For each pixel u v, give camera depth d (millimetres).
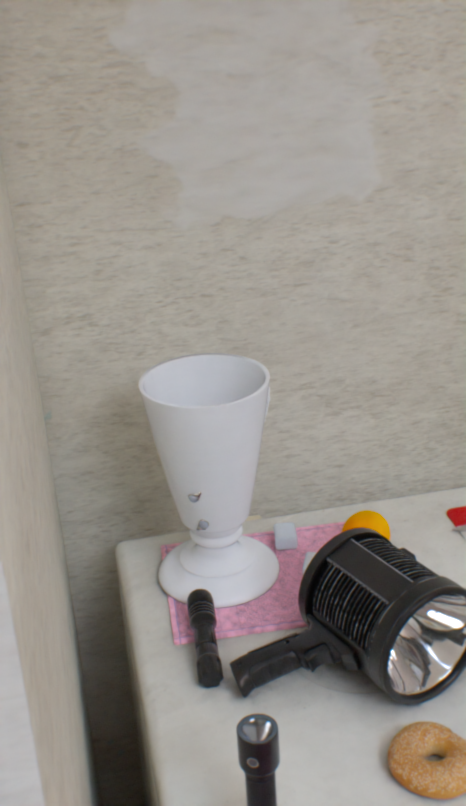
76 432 1438
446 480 1605
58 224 1307
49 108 1245
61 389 1405
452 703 1112
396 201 1388
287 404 1488
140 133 1280
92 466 1467
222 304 1400
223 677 1148
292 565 1347
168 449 1206
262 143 1316
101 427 1443
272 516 1568
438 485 1606
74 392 1411
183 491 1236
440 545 1379
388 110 1332
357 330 1460
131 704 1668
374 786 1016
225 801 1009
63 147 1268
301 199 1359
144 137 1283
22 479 644
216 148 1307
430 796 993
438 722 1088
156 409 1178
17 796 460
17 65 1218
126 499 1502
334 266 1410
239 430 1184
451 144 1369
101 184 1297
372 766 1038
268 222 1363
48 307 1351
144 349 1405
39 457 1004
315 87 1300
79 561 1531
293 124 1314
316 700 1126
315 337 1451
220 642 1222
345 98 1314
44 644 636
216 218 1346
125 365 1410
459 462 1595
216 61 1262
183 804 1008
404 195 1386
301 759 1051
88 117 1259
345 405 1509
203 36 1246
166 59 1249
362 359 1482
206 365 1291
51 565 923
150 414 1198
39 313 1353
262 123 1305
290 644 1131
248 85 1282
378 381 1503
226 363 1285
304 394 1487
